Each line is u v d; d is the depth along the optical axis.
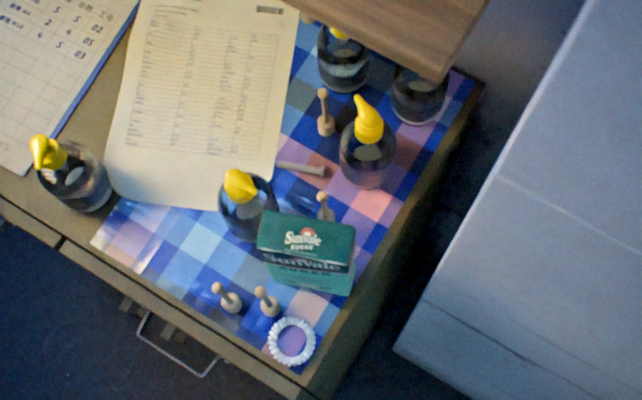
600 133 0.390
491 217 0.593
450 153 1.012
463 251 0.719
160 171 0.925
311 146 0.928
